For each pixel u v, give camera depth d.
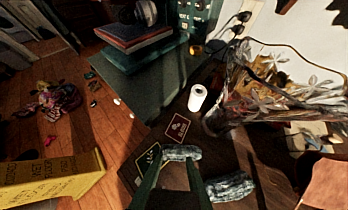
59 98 0.938
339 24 0.177
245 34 0.308
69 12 1.621
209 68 0.379
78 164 0.581
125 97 0.227
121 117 1.026
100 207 0.593
